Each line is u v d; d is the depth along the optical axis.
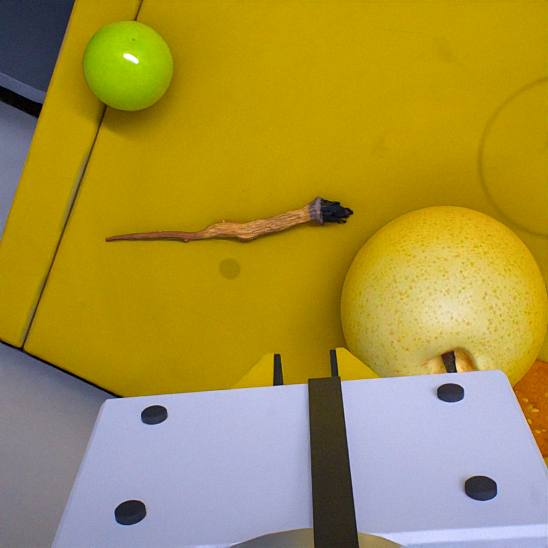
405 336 0.365
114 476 0.206
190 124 0.440
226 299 0.465
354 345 0.391
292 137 0.433
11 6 0.936
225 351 0.474
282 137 0.434
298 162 0.436
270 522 0.187
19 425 0.458
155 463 0.209
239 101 0.432
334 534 0.175
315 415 0.217
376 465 0.201
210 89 0.433
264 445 0.211
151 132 0.445
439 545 0.180
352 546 0.171
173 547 0.183
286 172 0.438
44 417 0.471
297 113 0.429
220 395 0.233
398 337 0.367
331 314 0.457
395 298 0.368
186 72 0.433
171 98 0.438
